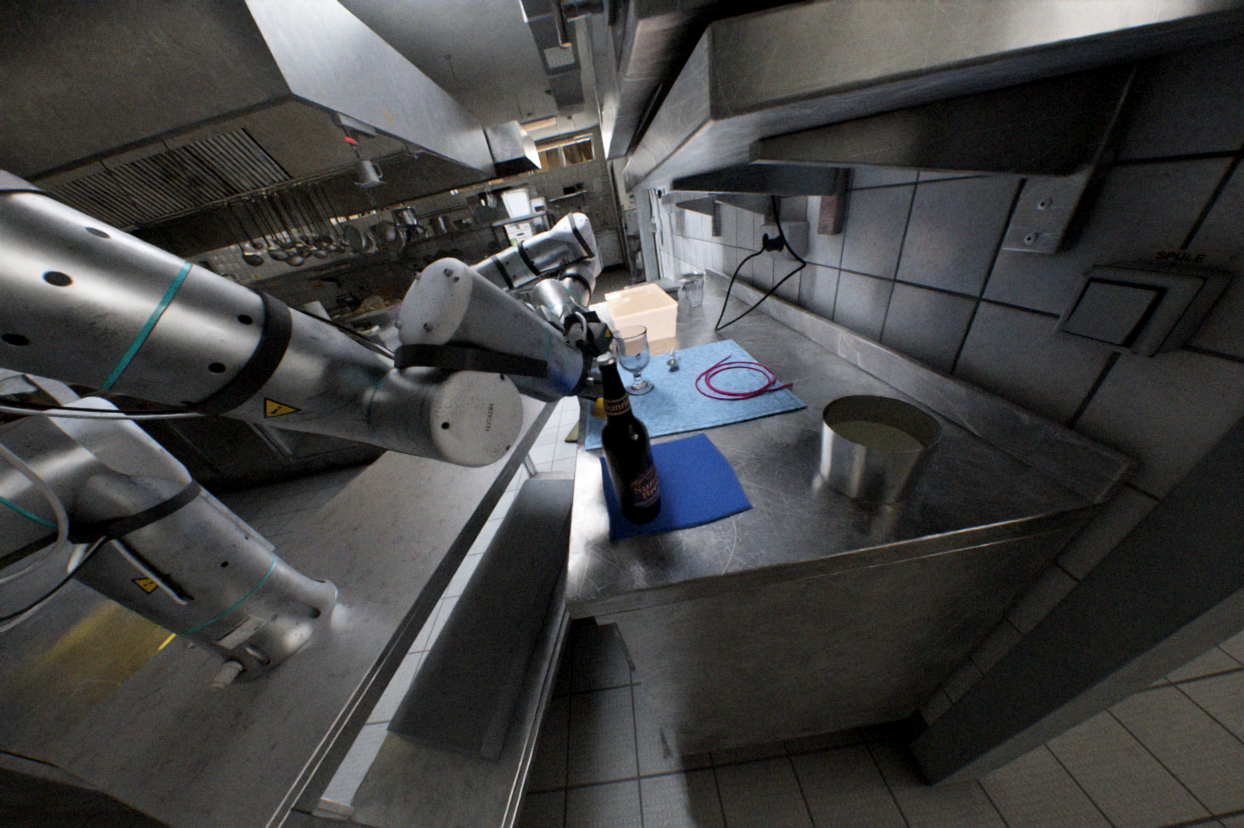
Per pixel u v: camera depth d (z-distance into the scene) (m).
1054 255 0.357
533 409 1.014
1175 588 0.309
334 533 0.700
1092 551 0.374
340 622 0.515
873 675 0.557
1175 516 0.301
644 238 3.704
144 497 0.366
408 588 0.546
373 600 0.539
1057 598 0.419
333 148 2.436
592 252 0.963
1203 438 0.281
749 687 0.542
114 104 1.240
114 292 0.180
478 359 0.291
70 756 0.413
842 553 0.352
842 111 0.228
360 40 1.776
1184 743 0.691
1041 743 0.557
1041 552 0.383
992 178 0.399
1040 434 0.376
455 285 0.272
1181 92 0.255
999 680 0.513
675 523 0.423
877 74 0.166
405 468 0.868
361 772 0.935
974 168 0.309
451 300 0.269
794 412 0.576
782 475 0.460
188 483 0.418
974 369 0.470
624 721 0.928
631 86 0.258
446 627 1.015
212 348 0.214
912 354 0.568
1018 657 0.476
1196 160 0.256
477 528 0.684
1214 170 0.248
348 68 1.635
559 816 0.795
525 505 1.410
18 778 0.657
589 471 0.548
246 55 1.206
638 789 0.810
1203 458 0.279
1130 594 0.342
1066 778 0.690
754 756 0.820
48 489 0.223
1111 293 0.292
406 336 0.288
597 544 0.422
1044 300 0.374
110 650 0.792
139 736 0.421
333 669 0.454
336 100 1.510
